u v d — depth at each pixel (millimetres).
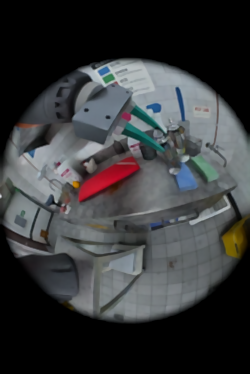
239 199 348
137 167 333
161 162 334
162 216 314
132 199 284
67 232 1581
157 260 688
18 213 978
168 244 759
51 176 754
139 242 923
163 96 220
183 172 232
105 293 497
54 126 305
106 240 1111
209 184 179
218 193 149
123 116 256
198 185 200
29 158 427
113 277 685
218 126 229
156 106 202
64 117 57
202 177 205
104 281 656
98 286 132
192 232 697
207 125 279
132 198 286
